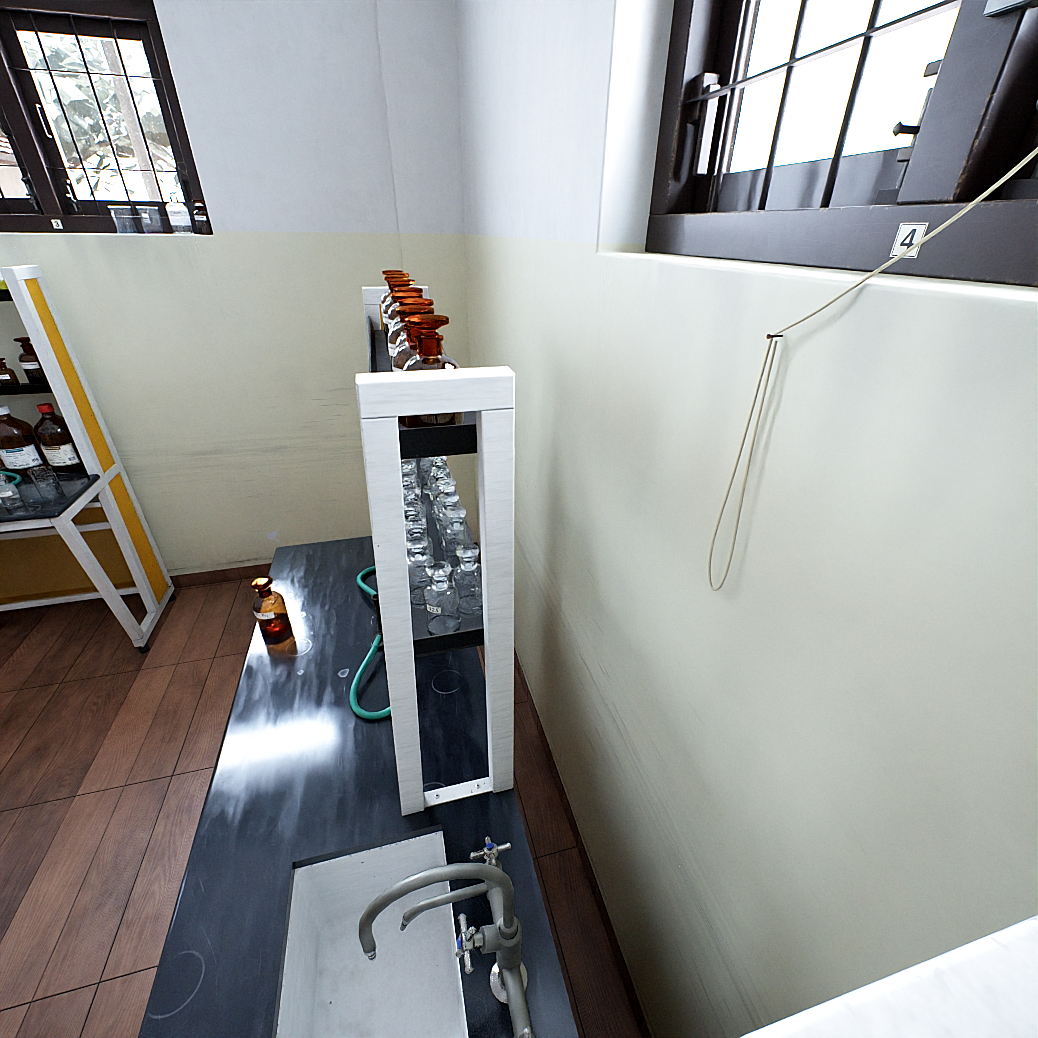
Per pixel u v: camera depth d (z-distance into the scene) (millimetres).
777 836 651
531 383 1501
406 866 926
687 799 874
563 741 1644
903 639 449
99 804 1732
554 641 1602
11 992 1307
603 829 1349
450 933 925
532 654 1938
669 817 952
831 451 499
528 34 1173
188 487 2520
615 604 1081
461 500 2886
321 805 922
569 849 1624
